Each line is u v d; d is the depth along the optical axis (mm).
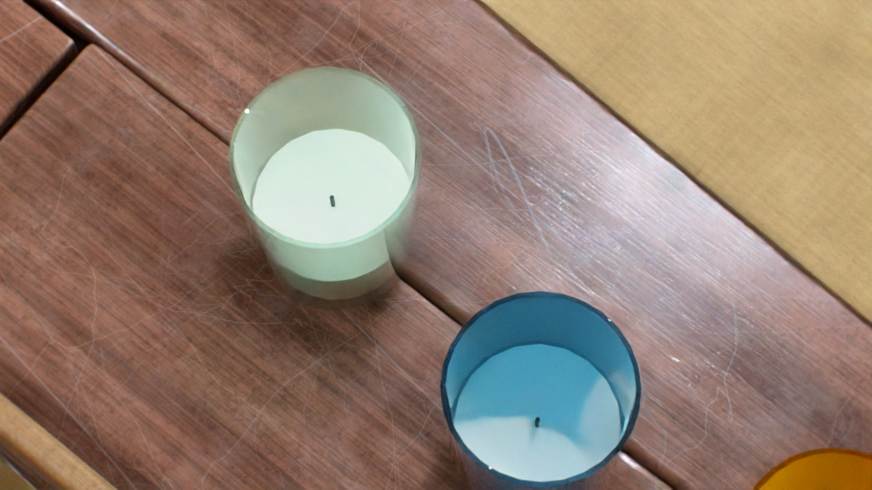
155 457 924
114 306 946
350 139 932
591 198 958
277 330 941
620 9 984
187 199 961
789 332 937
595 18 982
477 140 968
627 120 966
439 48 982
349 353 938
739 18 981
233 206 960
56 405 932
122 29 988
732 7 983
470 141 968
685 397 929
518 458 887
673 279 946
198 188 963
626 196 958
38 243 956
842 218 950
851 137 962
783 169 958
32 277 951
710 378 931
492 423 892
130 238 956
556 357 900
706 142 962
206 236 956
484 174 963
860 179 955
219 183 964
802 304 941
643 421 926
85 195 963
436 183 962
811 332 937
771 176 957
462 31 985
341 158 930
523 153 966
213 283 949
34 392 934
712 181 956
